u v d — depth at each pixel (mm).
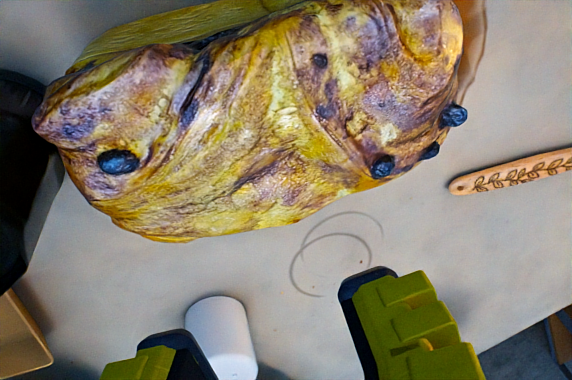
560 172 479
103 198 253
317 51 230
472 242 524
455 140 446
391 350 97
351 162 253
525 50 413
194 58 232
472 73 413
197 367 120
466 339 616
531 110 449
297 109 232
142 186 245
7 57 323
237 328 453
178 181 243
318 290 507
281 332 528
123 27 320
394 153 269
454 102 279
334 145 243
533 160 467
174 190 247
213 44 232
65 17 319
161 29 303
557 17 404
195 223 266
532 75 428
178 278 455
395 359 95
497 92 429
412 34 238
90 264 424
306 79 229
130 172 241
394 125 252
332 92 235
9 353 437
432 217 491
